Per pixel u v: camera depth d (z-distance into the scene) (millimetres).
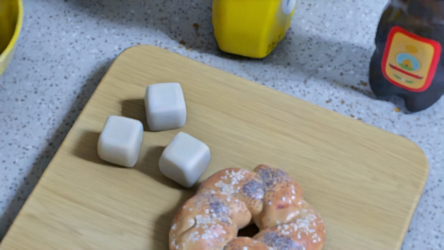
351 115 761
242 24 753
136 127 693
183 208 663
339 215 689
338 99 769
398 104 768
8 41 745
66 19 803
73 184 697
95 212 686
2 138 744
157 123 710
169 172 692
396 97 771
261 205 664
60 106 760
